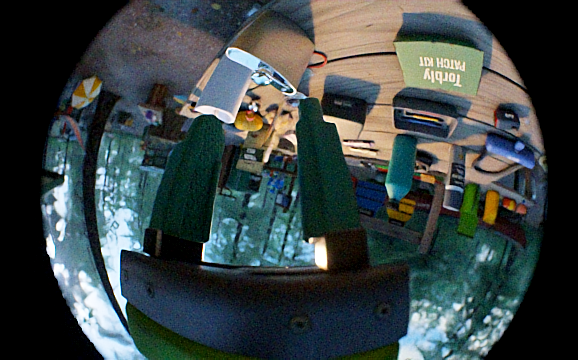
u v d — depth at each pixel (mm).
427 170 386
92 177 1211
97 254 1235
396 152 325
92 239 1160
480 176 241
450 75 72
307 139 54
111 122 2449
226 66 177
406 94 178
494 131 86
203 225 65
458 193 210
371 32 95
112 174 12364
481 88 54
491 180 204
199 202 63
